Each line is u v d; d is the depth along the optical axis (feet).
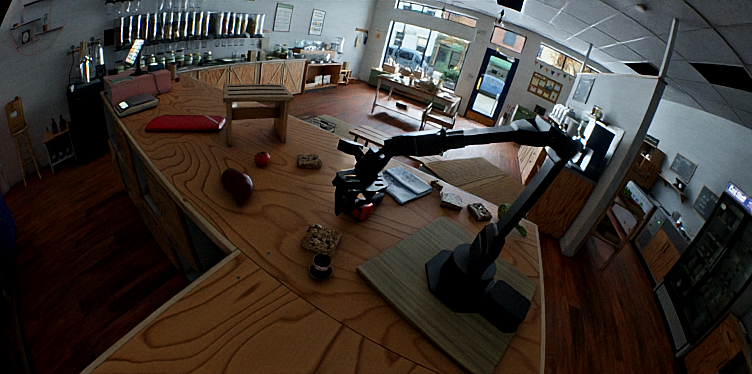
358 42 22.741
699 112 7.393
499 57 19.730
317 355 1.330
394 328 1.630
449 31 20.293
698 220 6.564
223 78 10.740
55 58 3.144
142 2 5.797
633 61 9.770
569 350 4.705
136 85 3.464
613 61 12.516
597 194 7.364
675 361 3.690
